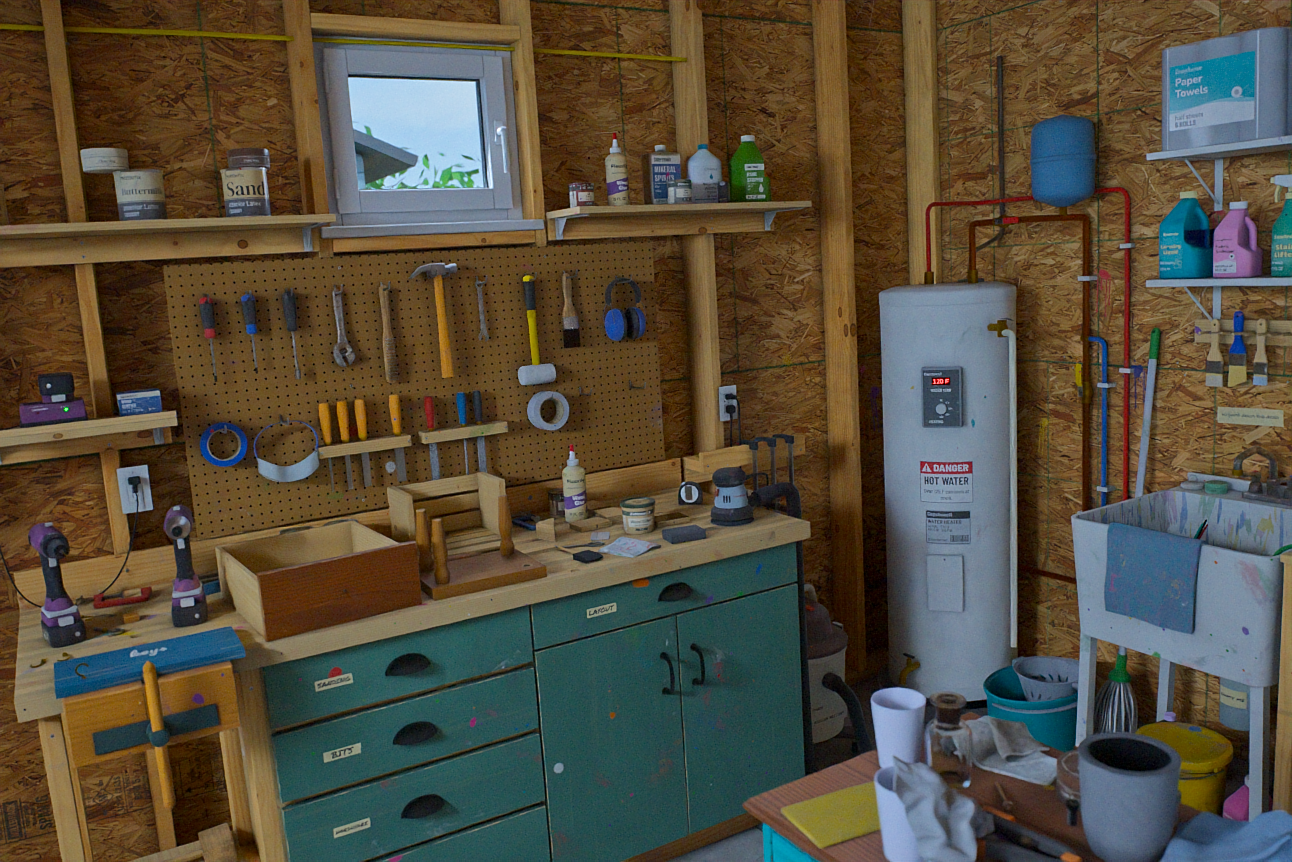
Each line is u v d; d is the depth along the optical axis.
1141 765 1.290
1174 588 2.591
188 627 2.245
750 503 2.899
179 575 2.289
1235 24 2.868
